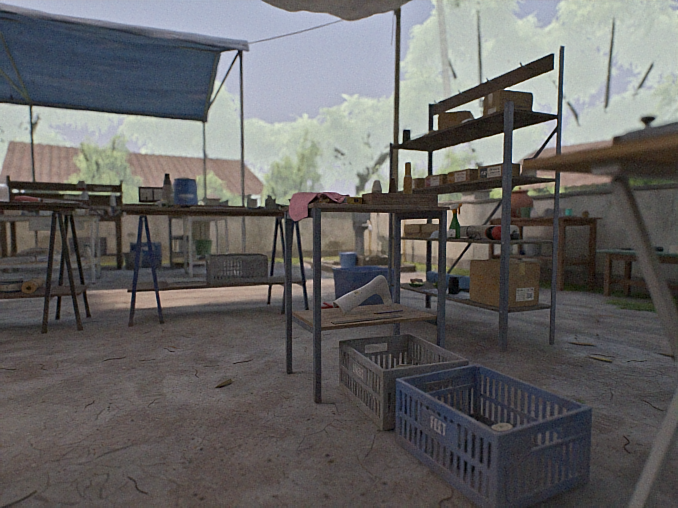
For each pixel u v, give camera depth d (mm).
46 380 1871
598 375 1943
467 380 1439
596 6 16779
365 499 1057
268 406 1603
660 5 16353
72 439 1353
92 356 2216
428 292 2907
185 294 4256
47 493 1079
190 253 5372
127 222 7958
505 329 2292
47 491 1087
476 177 2628
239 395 1708
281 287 4750
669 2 16325
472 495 1035
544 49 20330
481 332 2732
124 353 2270
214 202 8548
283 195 11644
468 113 2706
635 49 18998
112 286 4820
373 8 3037
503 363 2112
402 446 1292
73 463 1216
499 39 19812
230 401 1649
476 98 2934
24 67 6021
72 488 1100
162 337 2600
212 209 2974
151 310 3440
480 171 2517
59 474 1162
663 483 1124
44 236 7458
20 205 2563
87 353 2269
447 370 1391
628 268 4214
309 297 4082
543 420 1031
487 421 1422
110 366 2059
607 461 1229
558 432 1189
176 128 20161
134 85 6561
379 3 2943
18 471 1176
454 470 1093
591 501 1050
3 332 2719
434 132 2785
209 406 1603
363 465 1208
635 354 2263
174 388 1781
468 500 1053
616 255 4037
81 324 2770
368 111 20373
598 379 1892
